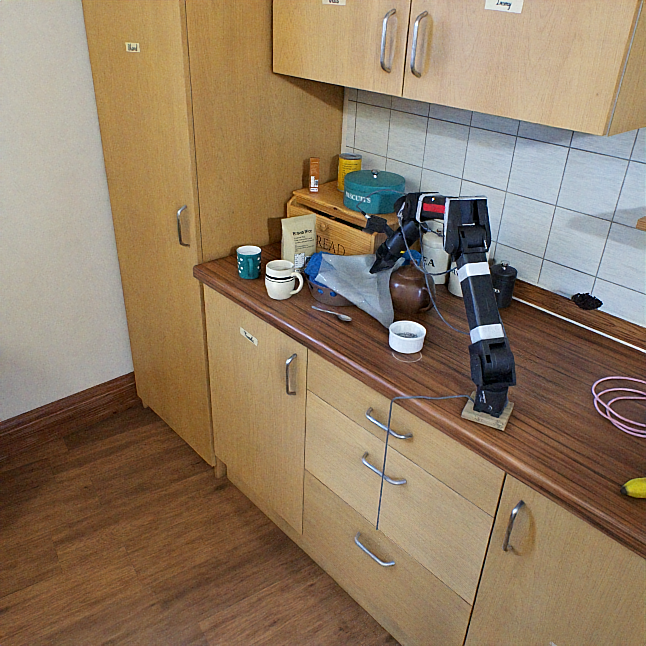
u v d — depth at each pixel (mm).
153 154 1871
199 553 2030
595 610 1136
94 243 2300
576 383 1379
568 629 1201
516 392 1339
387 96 1879
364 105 1960
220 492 2275
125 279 2353
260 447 1944
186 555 2021
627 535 1010
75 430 2546
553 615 1219
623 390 1361
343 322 1587
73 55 1997
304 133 1961
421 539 1464
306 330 1543
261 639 1774
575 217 1550
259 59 1743
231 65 1690
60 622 1798
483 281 1240
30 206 2090
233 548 2053
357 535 1649
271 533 2115
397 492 1478
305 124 1949
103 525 2119
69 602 1856
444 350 1483
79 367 2464
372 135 1974
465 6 1256
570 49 1127
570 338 1558
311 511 1825
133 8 1694
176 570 1969
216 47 1639
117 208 2200
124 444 2488
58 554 2007
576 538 1117
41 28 1904
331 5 1522
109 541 2060
